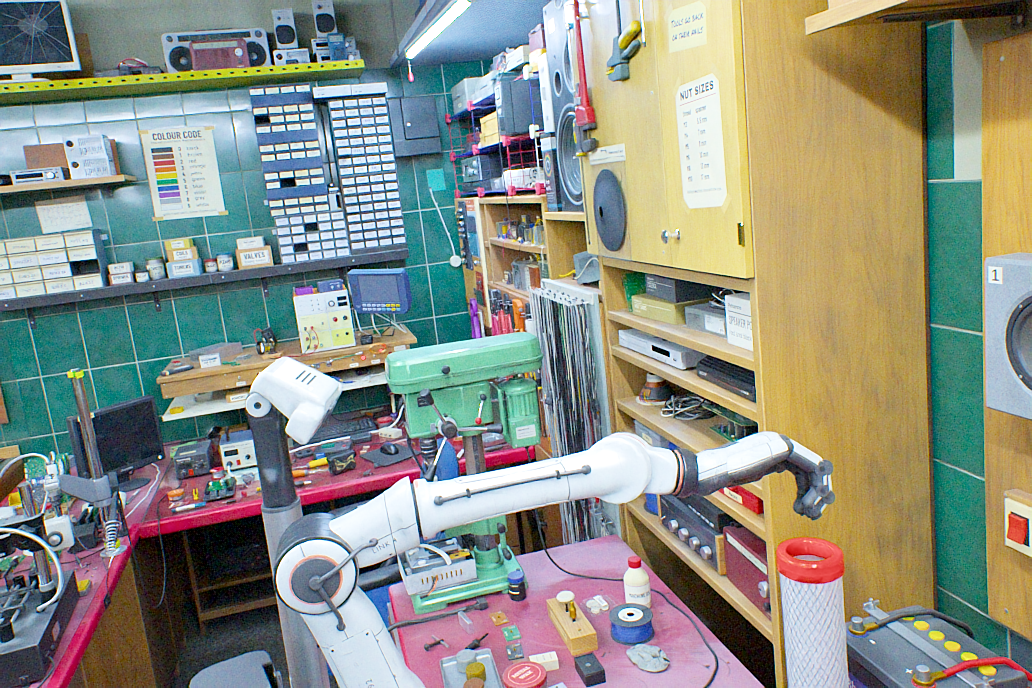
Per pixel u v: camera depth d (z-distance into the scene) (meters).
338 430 3.670
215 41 3.486
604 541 2.324
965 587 1.600
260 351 3.673
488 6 2.823
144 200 3.724
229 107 3.755
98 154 3.428
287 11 3.623
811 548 1.305
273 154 3.677
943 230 1.508
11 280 3.500
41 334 3.705
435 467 1.969
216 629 3.722
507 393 2.077
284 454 1.110
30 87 3.292
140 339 3.808
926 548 1.650
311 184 3.792
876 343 1.550
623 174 1.924
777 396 1.515
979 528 1.540
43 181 3.392
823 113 1.451
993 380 1.336
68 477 2.506
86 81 3.336
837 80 1.448
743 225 1.442
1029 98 1.279
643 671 1.719
